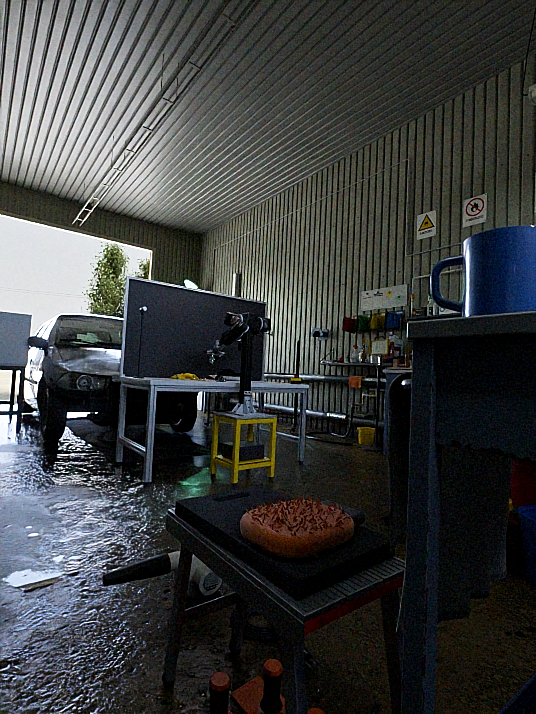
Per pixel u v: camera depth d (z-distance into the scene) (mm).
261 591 622
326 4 3333
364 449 4271
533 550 1525
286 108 4656
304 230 6244
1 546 1628
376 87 4240
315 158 5683
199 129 5132
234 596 1063
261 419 2798
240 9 3408
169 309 3407
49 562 1515
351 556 665
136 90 4495
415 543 404
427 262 4469
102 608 1245
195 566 1296
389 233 4932
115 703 896
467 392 381
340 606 591
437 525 406
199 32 3660
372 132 5040
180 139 5409
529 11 3311
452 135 4342
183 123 5025
